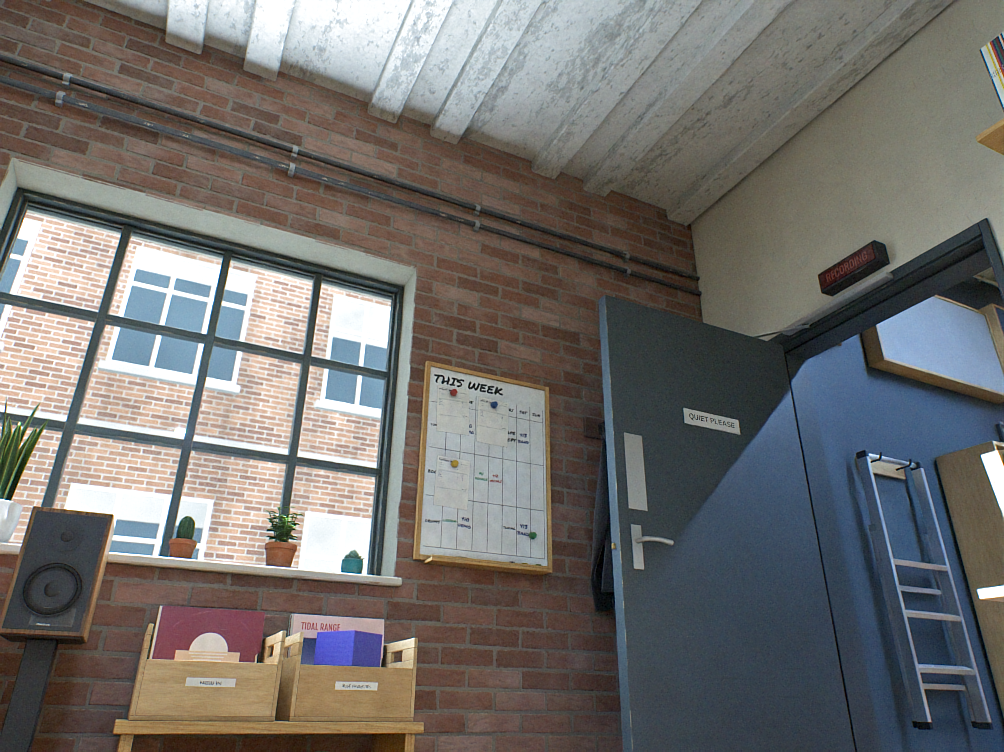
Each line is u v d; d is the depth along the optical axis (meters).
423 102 3.526
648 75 3.362
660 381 2.961
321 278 3.276
